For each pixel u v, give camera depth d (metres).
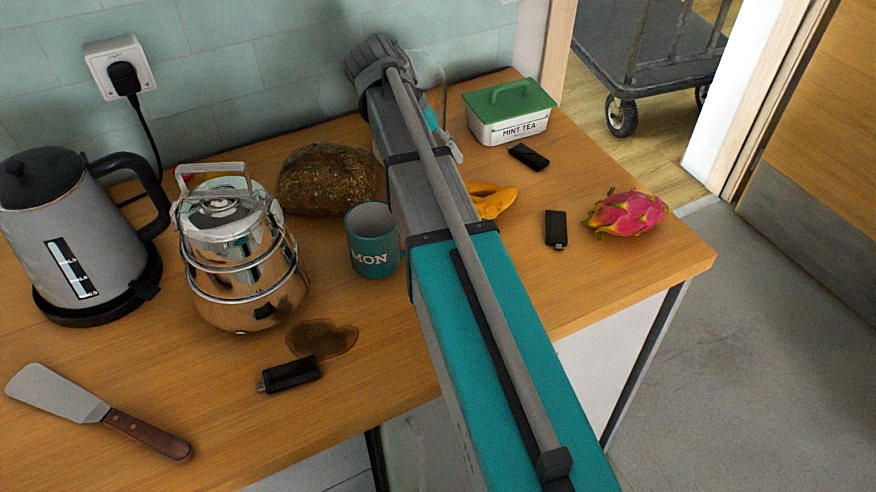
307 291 0.908
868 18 1.662
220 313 0.830
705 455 1.690
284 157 1.141
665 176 2.468
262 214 0.774
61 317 0.870
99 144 1.035
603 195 1.072
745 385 1.835
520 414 0.477
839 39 1.749
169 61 0.997
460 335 0.529
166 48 0.980
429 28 1.189
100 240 0.828
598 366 1.144
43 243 0.784
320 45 1.105
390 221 0.941
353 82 0.895
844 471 1.660
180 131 1.089
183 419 0.789
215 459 0.754
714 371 1.868
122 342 0.868
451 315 0.544
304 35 1.077
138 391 0.816
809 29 1.837
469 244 0.562
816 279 2.097
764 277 2.116
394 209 0.711
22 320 0.893
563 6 1.304
